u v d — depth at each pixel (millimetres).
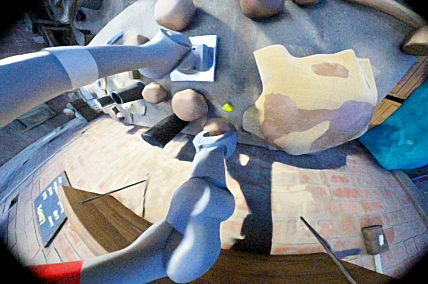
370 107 77
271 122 200
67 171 238
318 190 251
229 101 294
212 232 61
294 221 178
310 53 110
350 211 142
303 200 231
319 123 145
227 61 188
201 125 426
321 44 83
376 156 241
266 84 184
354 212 132
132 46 57
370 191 168
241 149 452
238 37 128
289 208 218
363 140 345
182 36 85
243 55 165
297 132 183
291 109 154
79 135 537
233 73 214
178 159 399
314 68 98
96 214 86
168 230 58
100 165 321
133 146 447
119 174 302
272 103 172
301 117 154
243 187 297
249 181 317
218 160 165
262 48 132
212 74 216
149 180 303
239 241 150
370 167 273
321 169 329
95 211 92
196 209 69
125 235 78
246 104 286
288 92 138
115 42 136
